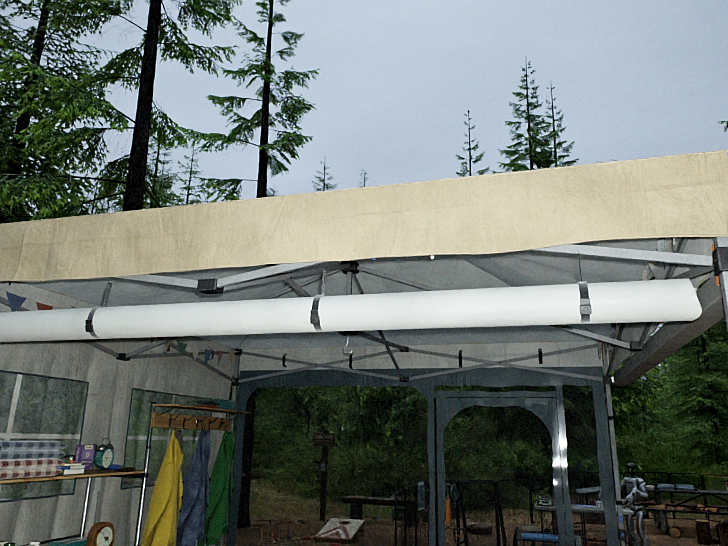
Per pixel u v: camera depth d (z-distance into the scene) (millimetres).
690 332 2237
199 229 1970
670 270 2130
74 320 1985
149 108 8696
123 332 1941
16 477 2473
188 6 9523
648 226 1558
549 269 3144
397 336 4685
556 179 1667
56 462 2677
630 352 3432
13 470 2465
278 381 5035
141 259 2004
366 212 1808
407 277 4029
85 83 8527
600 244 2475
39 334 2033
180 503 3715
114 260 2025
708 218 1524
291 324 1771
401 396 14950
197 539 4009
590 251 1623
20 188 7090
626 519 7613
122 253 2030
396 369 4767
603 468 4157
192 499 3905
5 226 2228
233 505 4852
